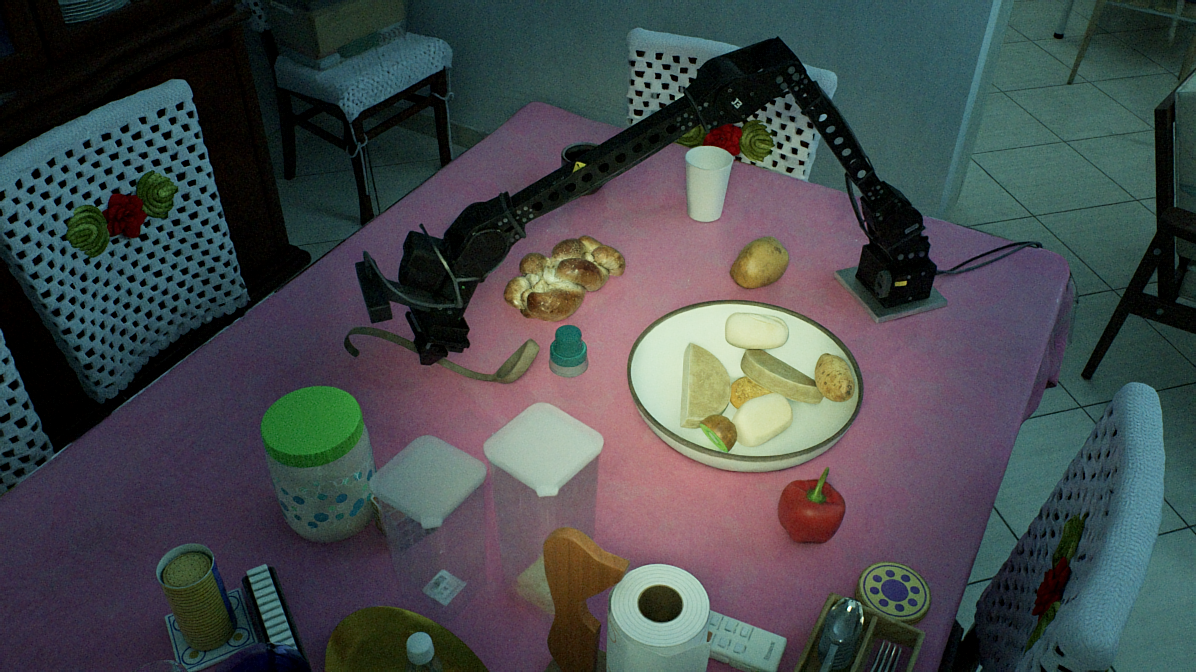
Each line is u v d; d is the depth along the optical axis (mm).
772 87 1376
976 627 1534
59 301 1740
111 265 1841
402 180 3438
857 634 1130
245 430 1449
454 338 1498
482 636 1201
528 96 3360
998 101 4027
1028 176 3581
